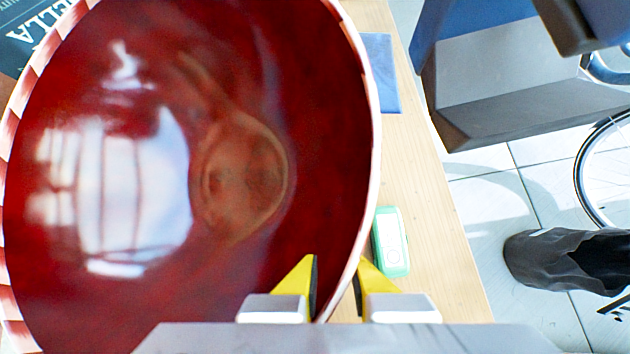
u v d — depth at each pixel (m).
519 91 0.152
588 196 1.203
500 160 1.328
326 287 0.123
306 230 0.194
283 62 0.204
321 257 0.157
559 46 0.073
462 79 0.150
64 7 0.222
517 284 1.166
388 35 0.401
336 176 0.179
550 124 0.128
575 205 1.278
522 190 1.288
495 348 0.052
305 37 0.170
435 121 0.160
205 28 0.209
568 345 1.108
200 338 0.059
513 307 1.140
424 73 0.161
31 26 0.215
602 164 1.344
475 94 0.154
